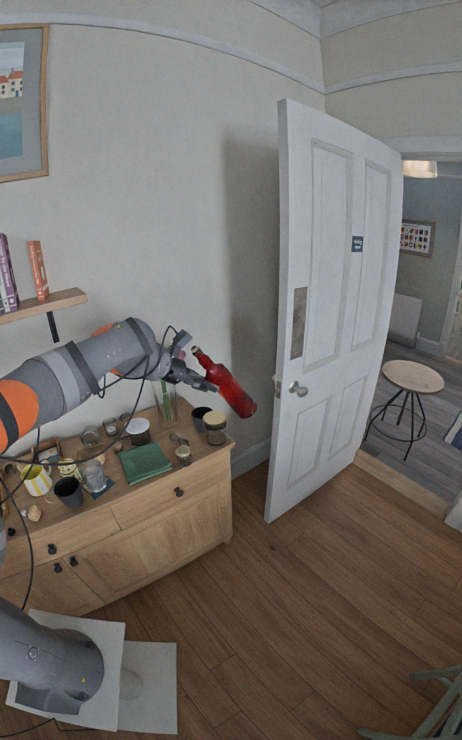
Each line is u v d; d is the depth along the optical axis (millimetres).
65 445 1064
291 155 745
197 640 972
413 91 837
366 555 1304
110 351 574
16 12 348
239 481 1895
